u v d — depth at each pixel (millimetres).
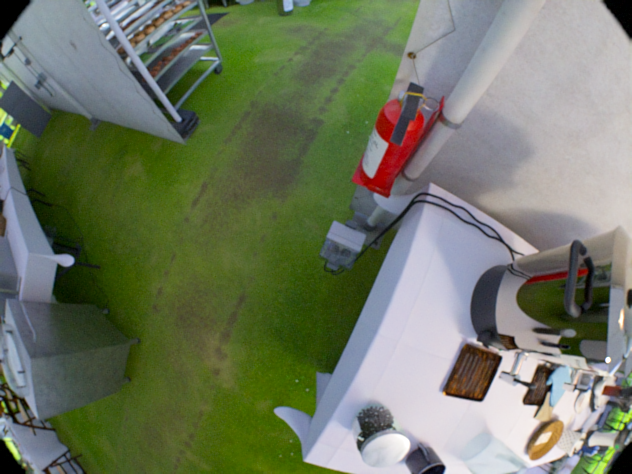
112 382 859
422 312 474
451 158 574
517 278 328
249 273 1250
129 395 1051
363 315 661
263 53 1649
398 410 425
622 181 181
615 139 144
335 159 1391
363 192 1046
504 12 131
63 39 331
